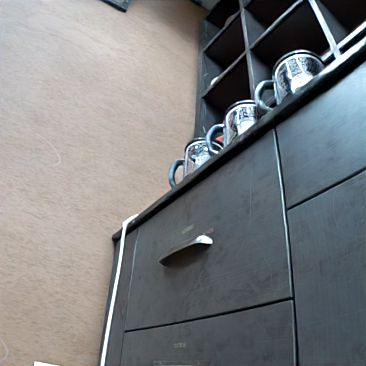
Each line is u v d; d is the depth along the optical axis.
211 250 0.606
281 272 0.443
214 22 2.139
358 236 0.359
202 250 0.631
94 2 1.599
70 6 1.478
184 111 1.610
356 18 1.196
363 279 0.333
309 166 0.469
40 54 1.246
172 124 1.516
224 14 2.081
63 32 1.374
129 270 0.900
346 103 0.444
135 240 0.940
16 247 0.895
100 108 1.308
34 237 0.940
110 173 1.202
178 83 1.686
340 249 0.375
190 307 0.595
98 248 1.047
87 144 1.197
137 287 0.818
